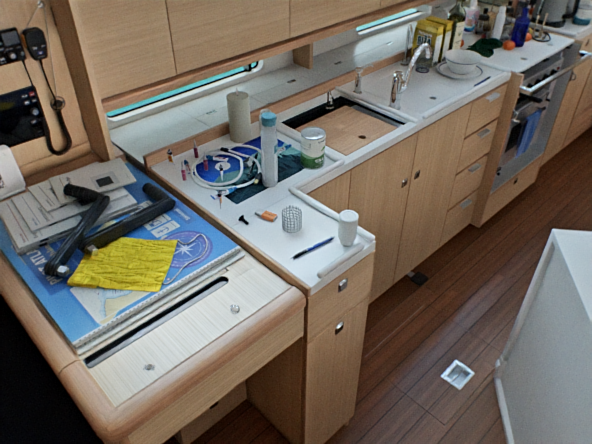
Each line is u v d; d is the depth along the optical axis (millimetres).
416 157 1920
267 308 1158
